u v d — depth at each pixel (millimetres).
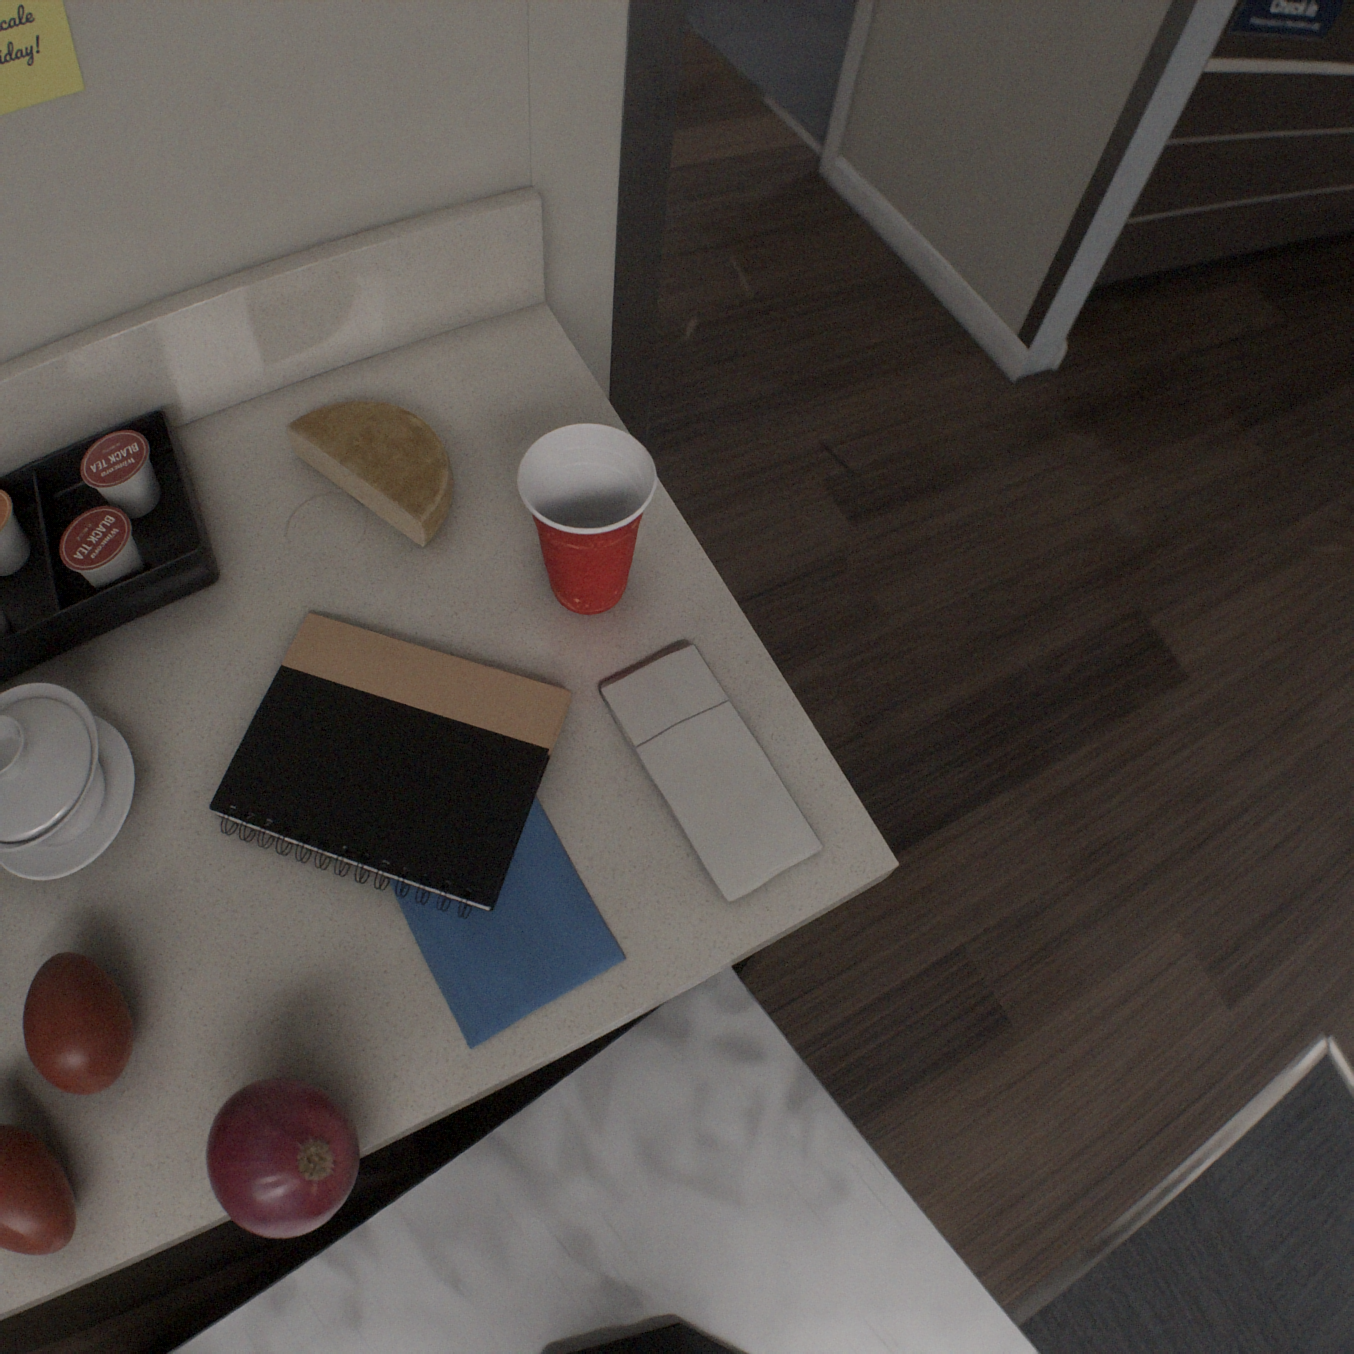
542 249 683
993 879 1530
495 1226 510
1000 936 1488
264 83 479
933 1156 1320
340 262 596
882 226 2237
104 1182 414
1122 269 2141
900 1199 547
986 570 1815
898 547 1809
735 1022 585
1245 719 1750
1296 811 1673
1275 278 2515
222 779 509
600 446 546
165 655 551
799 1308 511
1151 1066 1419
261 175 530
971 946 1474
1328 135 2026
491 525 626
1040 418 2037
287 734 526
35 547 567
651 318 841
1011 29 1617
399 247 613
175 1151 429
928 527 1843
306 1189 379
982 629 1751
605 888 528
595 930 515
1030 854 1559
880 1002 1416
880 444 1926
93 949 467
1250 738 1732
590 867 532
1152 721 1715
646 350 875
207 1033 459
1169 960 1505
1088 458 2003
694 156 2324
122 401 583
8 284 482
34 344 526
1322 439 2192
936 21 1771
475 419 666
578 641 596
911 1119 1341
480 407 672
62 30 381
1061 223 1756
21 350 523
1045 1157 1336
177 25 419
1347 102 1927
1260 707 1769
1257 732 1741
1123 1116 1378
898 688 1668
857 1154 557
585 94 606
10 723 428
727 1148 549
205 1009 464
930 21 1785
